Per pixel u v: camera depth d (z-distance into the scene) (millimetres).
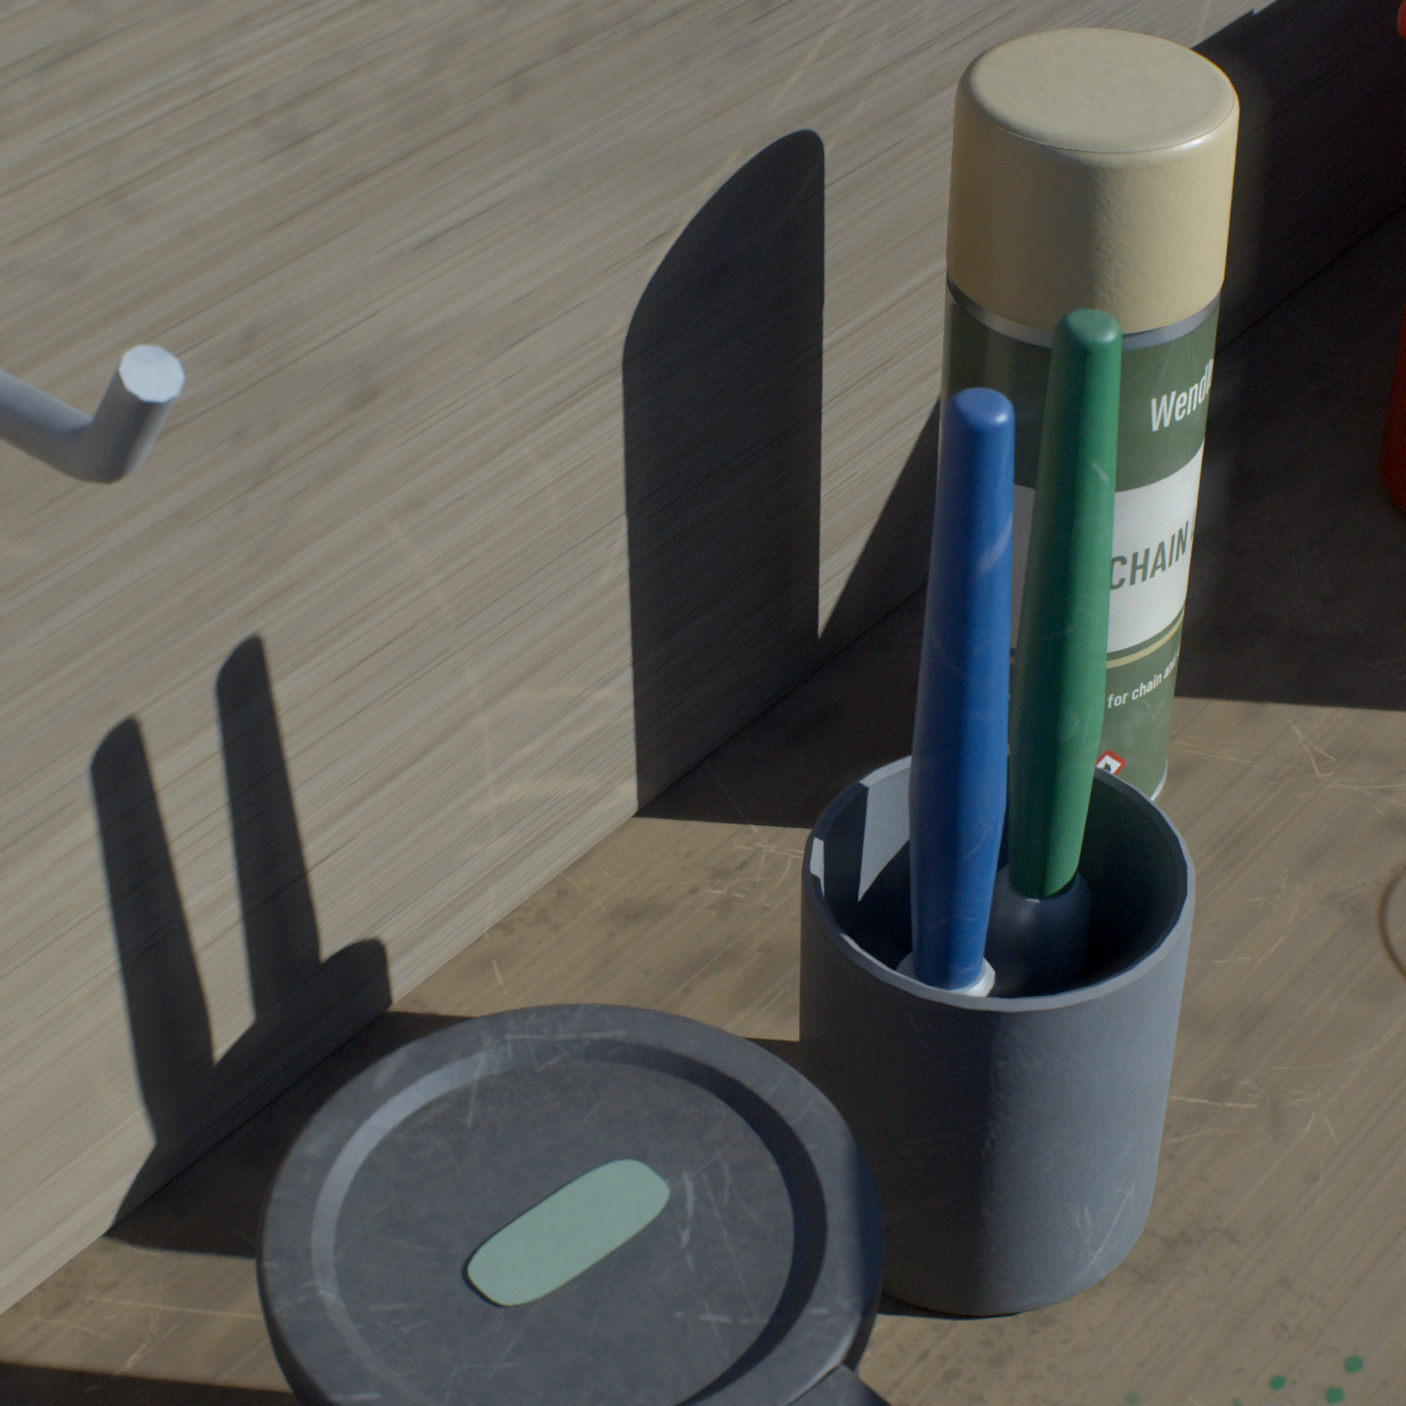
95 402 504
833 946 544
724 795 723
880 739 740
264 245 522
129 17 472
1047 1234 573
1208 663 764
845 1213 455
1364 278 925
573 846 697
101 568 523
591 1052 487
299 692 586
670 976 671
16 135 463
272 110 509
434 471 592
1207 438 850
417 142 544
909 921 614
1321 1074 643
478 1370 434
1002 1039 533
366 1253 453
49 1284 598
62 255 482
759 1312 443
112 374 504
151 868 570
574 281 603
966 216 613
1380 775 726
